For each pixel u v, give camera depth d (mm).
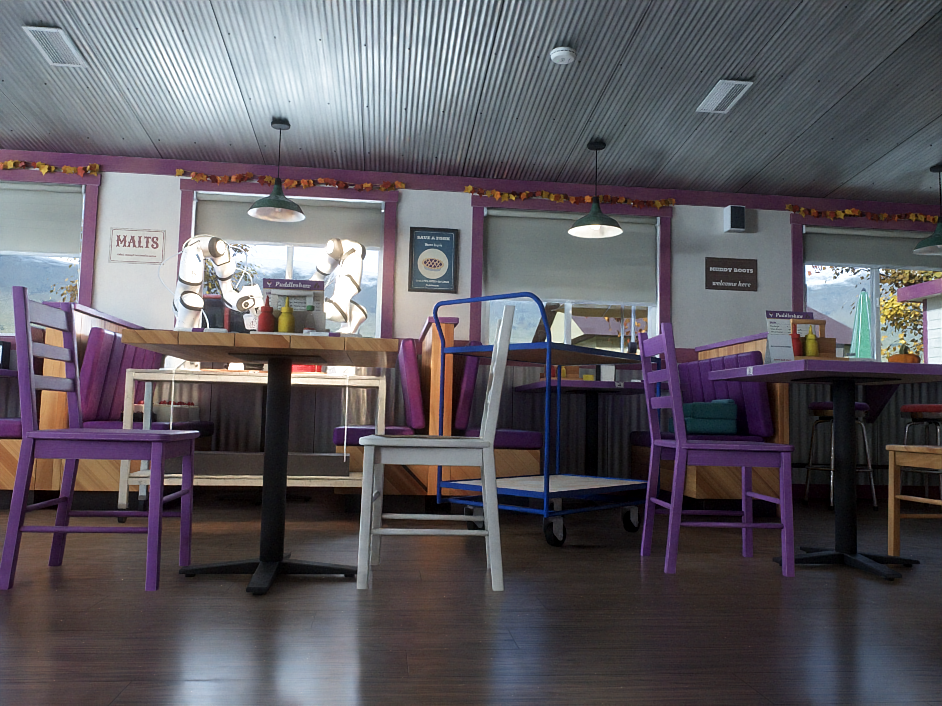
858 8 3628
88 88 4391
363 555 2341
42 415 3958
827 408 4896
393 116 4665
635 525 3633
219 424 5174
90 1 3631
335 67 4152
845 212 5782
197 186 5267
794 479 5617
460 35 3861
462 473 4181
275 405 2488
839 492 2918
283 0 3616
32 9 3705
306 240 5362
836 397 2953
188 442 2613
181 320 3772
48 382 2409
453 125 4779
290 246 5342
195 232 5322
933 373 2605
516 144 5006
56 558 2559
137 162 5236
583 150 5077
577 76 4215
